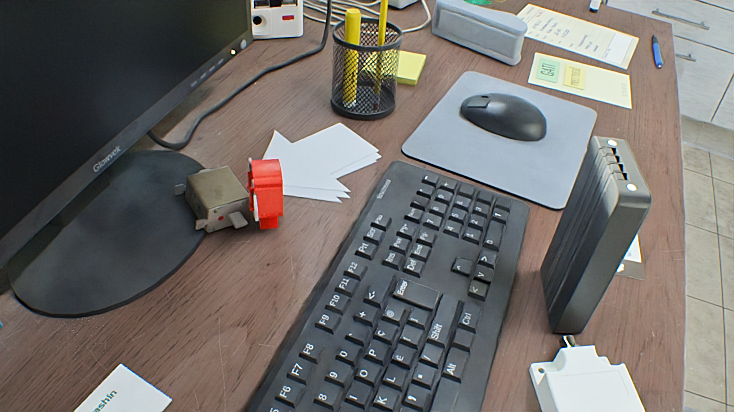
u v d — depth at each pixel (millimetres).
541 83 756
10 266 443
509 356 423
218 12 538
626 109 723
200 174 505
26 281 428
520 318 452
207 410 372
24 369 379
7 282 439
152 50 457
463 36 817
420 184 538
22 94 335
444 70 765
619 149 376
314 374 381
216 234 502
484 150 620
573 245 411
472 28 799
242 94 686
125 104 443
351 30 601
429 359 396
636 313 461
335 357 391
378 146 620
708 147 2008
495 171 593
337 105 660
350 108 670
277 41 803
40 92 350
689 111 1898
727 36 1684
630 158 369
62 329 410
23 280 429
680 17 1719
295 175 568
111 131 436
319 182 562
